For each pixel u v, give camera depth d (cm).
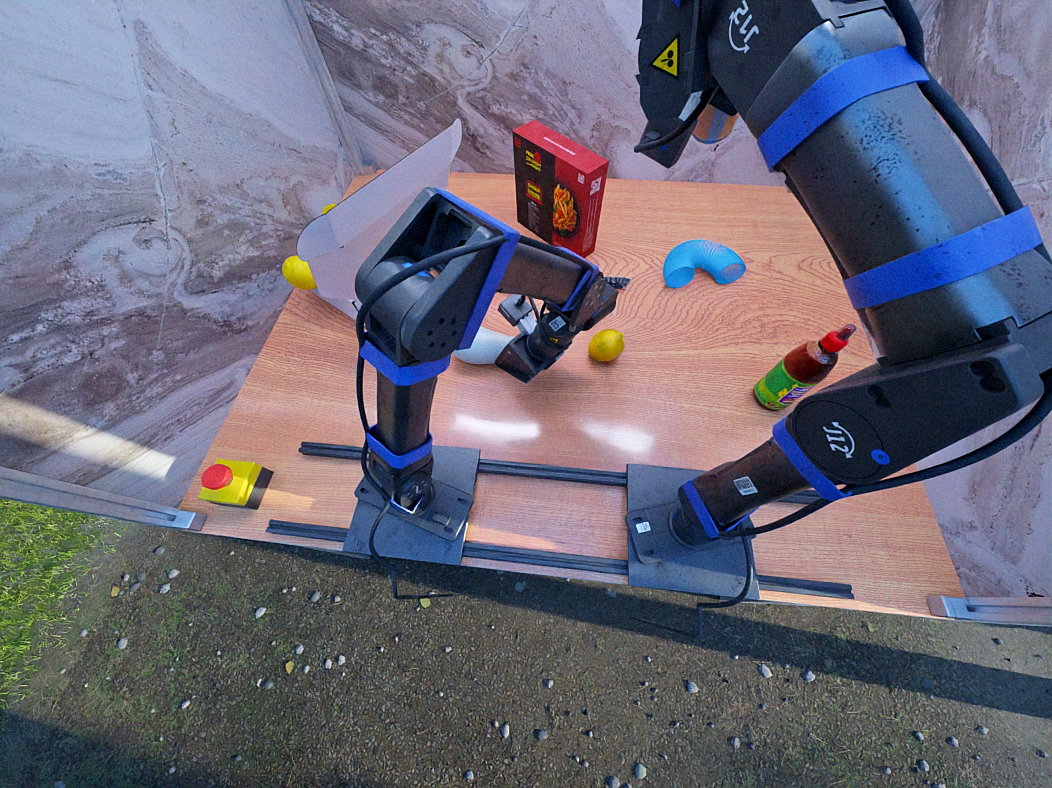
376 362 33.9
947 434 17.4
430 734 104.1
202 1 58.8
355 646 114.5
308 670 111.7
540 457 65.2
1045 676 106.0
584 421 68.2
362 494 59.3
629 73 81.0
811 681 107.4
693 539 51.2
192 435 64.1
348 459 65.9
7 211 40.1
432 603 119.5
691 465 63.9
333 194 96.9
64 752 103.6
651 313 79.6
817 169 19.8
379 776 100.2
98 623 118.7
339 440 67.7
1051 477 45.2
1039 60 49.3
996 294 15.7
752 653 111.0
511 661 111.7
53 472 46.0
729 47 22.0
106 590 123.3
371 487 59.8
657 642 113.0
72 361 47.0
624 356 74.6
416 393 36.6
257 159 72.4
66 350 46.3
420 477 47.8
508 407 70.0
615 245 89.6
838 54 17.5
